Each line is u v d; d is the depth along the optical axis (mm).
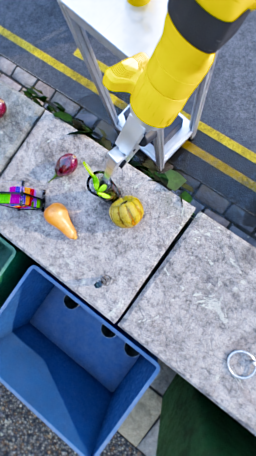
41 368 979
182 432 1019
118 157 433
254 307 652
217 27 214
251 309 653
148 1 730
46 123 779
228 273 668
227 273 668
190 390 1199
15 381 856
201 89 1118
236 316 657
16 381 858
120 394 966
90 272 724
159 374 1582
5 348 956
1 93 809
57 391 928
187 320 675
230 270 668
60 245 743
